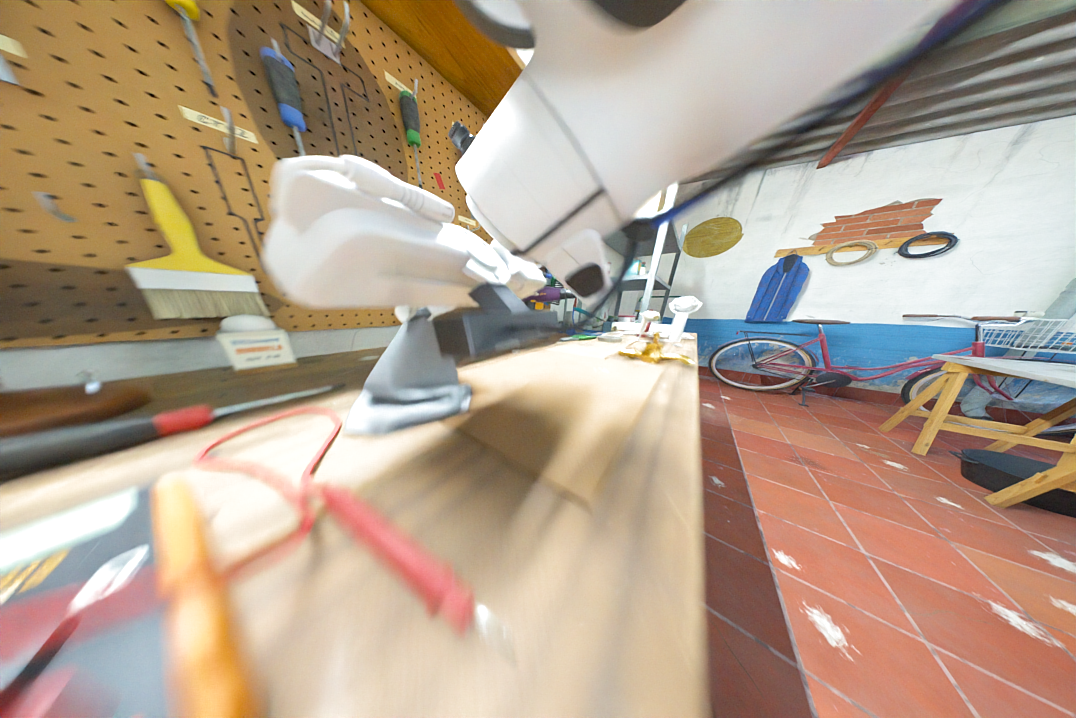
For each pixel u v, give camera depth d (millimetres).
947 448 1241
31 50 217
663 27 58
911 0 56
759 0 54
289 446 167
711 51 61
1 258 229
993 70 1023
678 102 70
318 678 64
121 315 284
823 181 1698
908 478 1013
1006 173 1316
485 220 115
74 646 54
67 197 245
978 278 1448
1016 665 480
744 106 70
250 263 353
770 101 71
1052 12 815
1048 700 437
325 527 107
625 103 71
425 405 205
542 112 77
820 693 441
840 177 1649
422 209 95
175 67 271
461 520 111
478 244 158
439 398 220
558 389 280
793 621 543
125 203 269
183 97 280
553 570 91
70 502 118
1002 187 1332
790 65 63
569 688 63
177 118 280
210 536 102
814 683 453
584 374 344
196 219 308
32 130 225
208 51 285
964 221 1425
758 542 725
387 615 77
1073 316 1312
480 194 98
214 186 312
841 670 470
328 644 70
